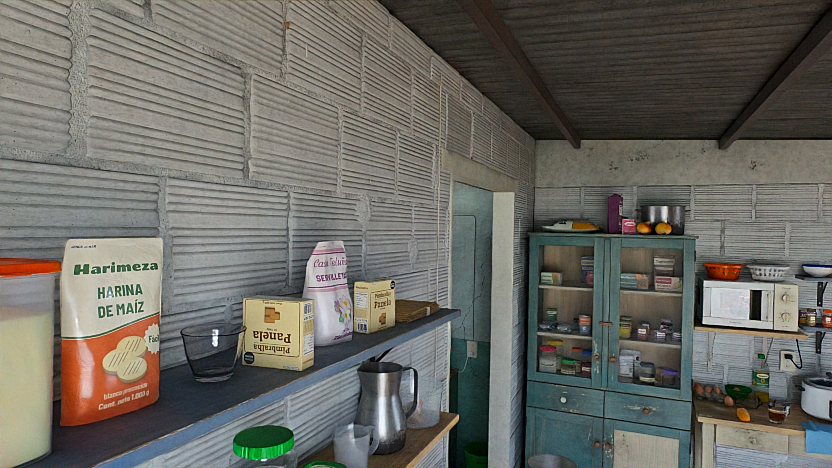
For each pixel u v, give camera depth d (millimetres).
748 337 3121
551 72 2057
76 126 695
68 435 559
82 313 590
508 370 3059
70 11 681
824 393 2692
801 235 3015
